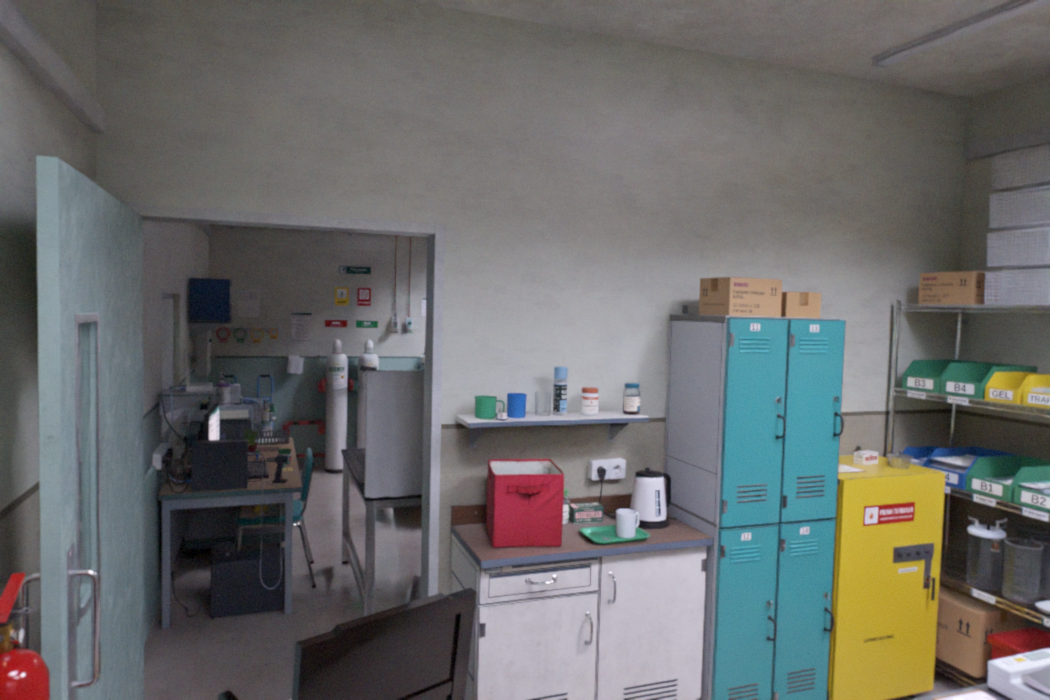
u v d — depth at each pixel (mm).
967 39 3028
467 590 2212
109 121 2473
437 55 2841
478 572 2597
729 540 2909
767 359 2920
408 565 4964
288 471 4468
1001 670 1807
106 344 1956
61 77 1893
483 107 2917
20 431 1717
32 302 1799
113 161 2484
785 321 2939
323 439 7804
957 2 2679
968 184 3812
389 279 7943
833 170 3533
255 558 4130
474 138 2912
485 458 3009
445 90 2860
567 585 2707
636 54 3134
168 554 3899
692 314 3246
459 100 2881
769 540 2977
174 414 4702
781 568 3007
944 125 3759
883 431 3742
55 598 1537
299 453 7727
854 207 3590
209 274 7322
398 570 4865
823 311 3563
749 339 2884
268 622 4021
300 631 3920
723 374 2874
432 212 2871
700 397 3024
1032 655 1876
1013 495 3127
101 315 1894
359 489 3971
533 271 3032
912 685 3303
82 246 1693
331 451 7596
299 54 2668
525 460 2948
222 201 2609
